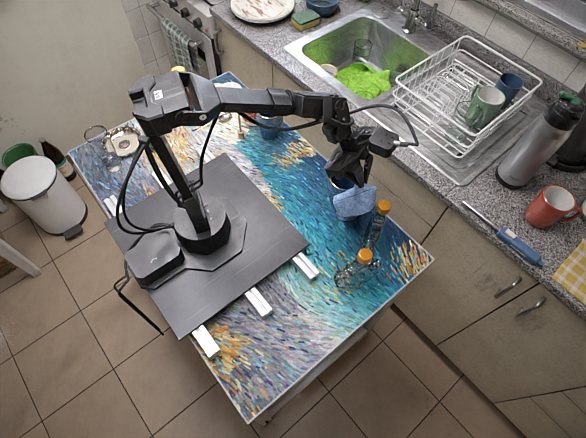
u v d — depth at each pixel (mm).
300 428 1522
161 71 2166
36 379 1595
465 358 1461
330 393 1592
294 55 1315
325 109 670
